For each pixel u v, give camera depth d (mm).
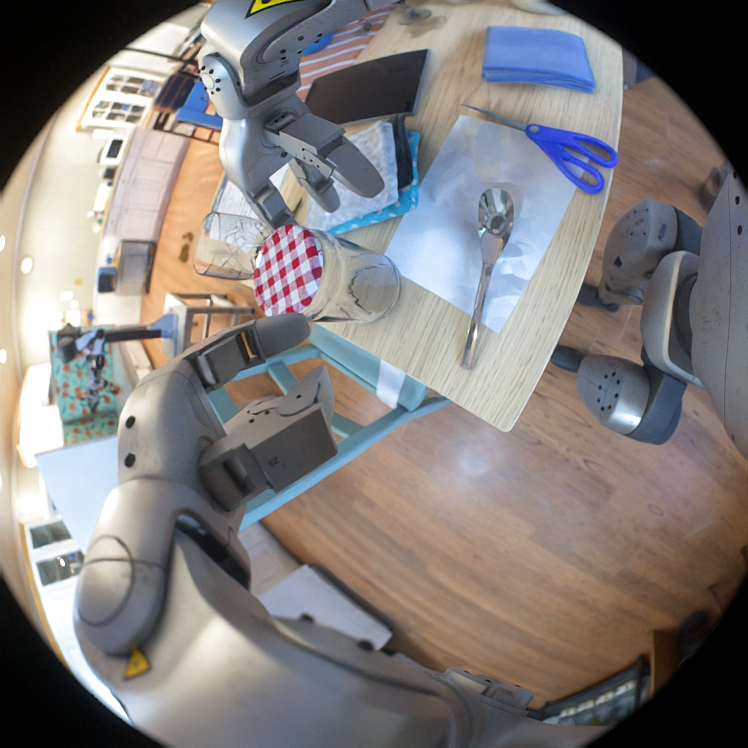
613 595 739
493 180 249
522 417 962
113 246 2653
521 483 985
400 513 1312
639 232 223
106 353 1612
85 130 1161
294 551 1890
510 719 55
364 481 1403
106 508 55
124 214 2230
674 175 424
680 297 153
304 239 208
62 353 789
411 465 1244
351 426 629
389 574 1415
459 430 1104
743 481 377
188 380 116
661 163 442
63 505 644
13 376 1646
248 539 1845
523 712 59
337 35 293
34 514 1101
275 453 108
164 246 2734
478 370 298
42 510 1211
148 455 79
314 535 1711
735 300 55
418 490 1241
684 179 398
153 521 54
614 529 768
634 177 544
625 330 711
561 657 856
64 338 830
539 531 953
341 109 319
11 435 1350
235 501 105
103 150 1462
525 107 199
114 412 1821
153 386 103
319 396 136
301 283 217
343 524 1540
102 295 2860
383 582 1451
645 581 650
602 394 300
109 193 1929
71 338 840
